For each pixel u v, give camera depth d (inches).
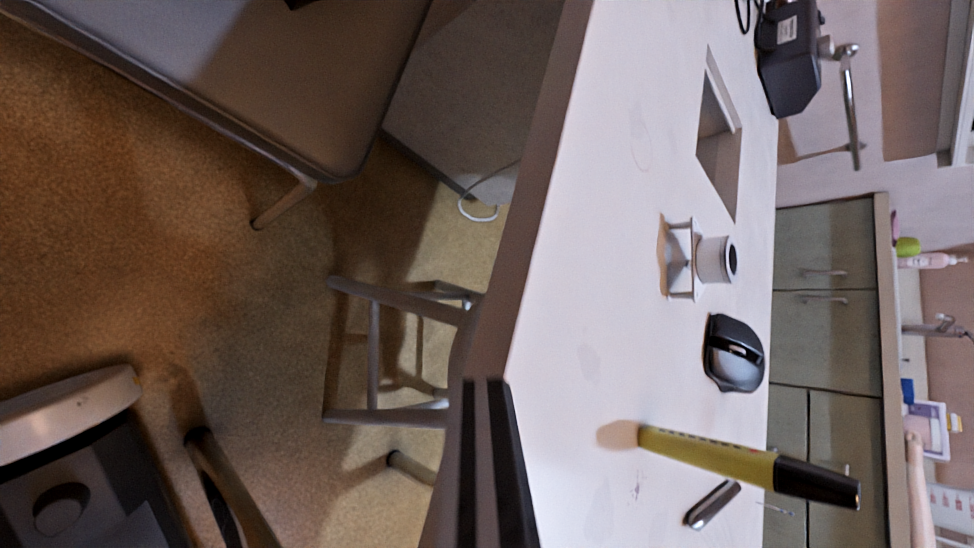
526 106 28.92
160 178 26.94
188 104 14.86
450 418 3.18
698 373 14.22
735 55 19.79
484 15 22.86
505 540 2.07
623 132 10.79
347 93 17.83
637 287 11.02
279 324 31.84
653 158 12.14
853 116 36.57
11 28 22.54
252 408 30.28
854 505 7.49
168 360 26.87
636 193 11.21
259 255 31.02
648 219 11.71
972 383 50.03
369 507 36.65
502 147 34.41
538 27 22.67
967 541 45.60
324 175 17.75
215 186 29.15
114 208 25.27
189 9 13.79
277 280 31.87
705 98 19.21
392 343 39.00
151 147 26.67
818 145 44.26
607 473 9.49
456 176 41.27
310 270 33.72
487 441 2.87
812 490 7.88
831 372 45.27
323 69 17.00
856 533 39.24
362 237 37.20
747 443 18.55
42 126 23.23
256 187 31.06
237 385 29.64
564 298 8.51
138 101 26.30
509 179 39.08
